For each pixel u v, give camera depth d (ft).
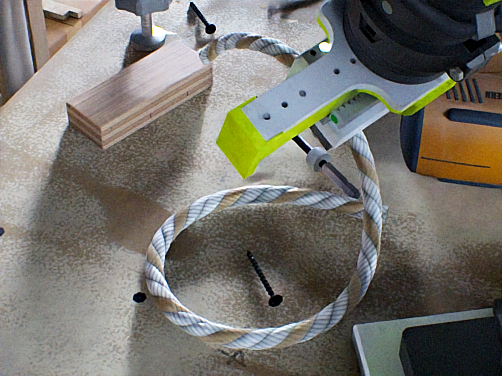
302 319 1.743
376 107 1.622
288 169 2.008
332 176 1.953
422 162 1.923
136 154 2.035
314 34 2.330
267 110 1.460
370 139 2.074
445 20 1.303
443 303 1.771
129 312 1.749
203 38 2.315
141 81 2.107
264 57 2.267
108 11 2.390
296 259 1.840
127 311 1.752
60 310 1.750
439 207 1.937
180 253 1.849
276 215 1.919
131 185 1.973
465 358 1.575
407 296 1.782
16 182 1.975
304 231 1.891
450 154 1.892
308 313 1.753
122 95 2.074
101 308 1.755
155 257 1.794
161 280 1.759
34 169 2.001
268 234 1.885
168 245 1.834
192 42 2.304
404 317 1.748
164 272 1.815
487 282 1.805
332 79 1.500
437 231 1.893
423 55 1.406
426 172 1.946
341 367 1.671
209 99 2.160
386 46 1.419
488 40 1.433
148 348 1.695
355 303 1.723
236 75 2.220
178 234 1.882
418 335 1.607
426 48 1.407
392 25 1.404
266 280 1.783
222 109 2.137
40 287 1.786
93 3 6.202
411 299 1.777
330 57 1.512
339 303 1.713
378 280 1.807
